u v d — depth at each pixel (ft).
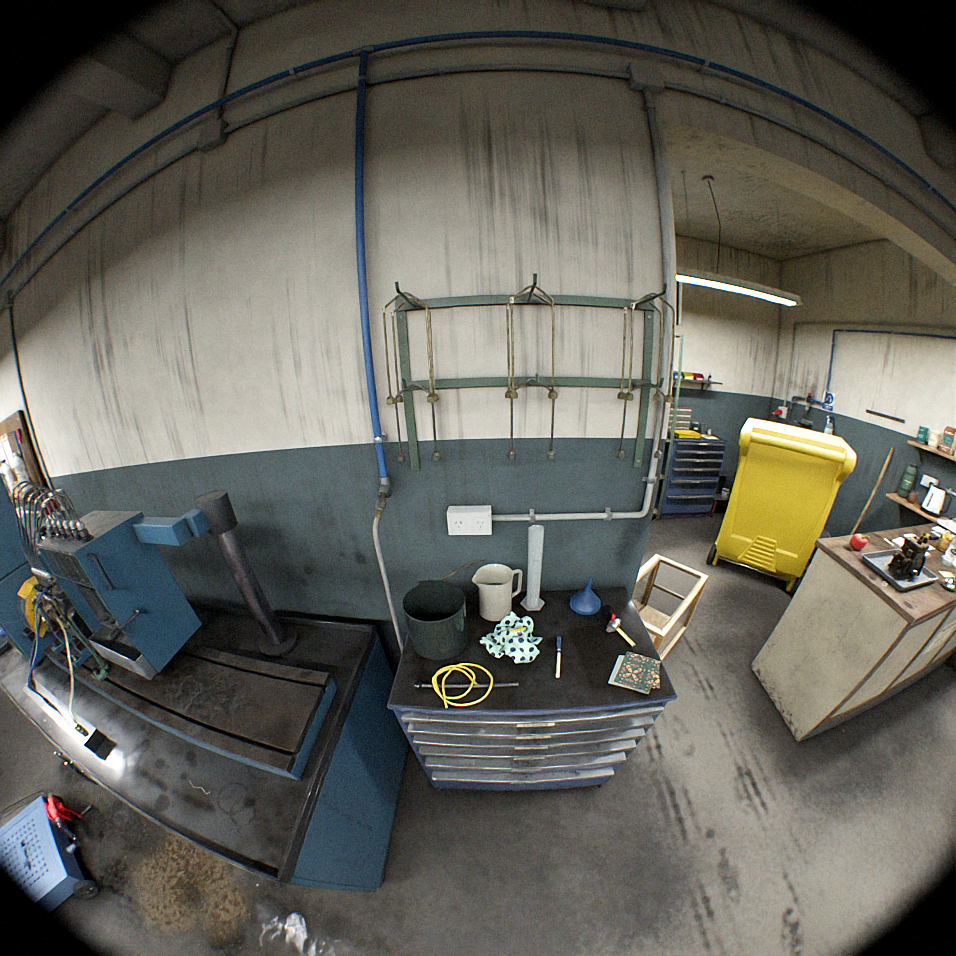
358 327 2.511
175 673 2.220
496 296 2.348
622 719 2.320
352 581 3.704
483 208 2.042
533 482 3.065
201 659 2.527
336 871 1.489
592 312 2.384
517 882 2.247
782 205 4.287
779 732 3.401
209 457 3.087
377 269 2.290
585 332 2.462
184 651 2.517
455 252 2.222
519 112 1.588
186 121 1.239
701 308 8.872
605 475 3.000
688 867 2.009
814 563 3.662
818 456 4.959
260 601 2.769
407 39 1.066
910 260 2.935
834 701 2.706
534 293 2.193
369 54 1.215
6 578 1.667
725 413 10.391
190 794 1.371
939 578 2.125
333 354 2.614
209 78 1.053
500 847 2.713
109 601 1.666
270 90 1.315
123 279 2.117
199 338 2.509
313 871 1.257
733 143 1.483
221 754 1.762
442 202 2.025
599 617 3.098
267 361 2.636
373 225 2.113
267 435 2.959
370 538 3.420
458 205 2.035
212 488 3.259
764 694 4.166
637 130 1.569
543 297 2.332
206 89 1.134
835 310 6.020
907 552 2.322
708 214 5.973
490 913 1.875
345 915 1.705
